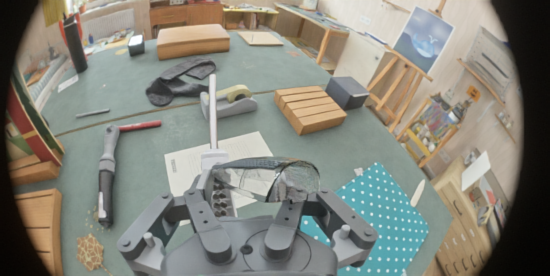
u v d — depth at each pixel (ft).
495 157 2.316
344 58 6.125
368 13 5.664
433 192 1.322
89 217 0.747
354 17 6.338
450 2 2.625
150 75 1.904
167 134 1.364
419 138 3.703
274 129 1.597
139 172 1.086
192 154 1.280
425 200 1.249
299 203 0.331
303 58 2.841
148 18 6.136
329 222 0.339
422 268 0.784
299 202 0.335
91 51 4.295
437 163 4.422
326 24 5.743
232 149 1.375
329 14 7.509
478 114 2.854
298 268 0.203
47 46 3.730
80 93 1.499
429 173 4.705
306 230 1.017
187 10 5.701
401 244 0.950
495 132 2.316
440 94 4.036
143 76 1.874
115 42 4.802
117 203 0.889
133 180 1.033
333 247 0.273
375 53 4.886
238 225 0.294
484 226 1.635
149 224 0.261
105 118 1.338
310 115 1.621
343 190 1.256
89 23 4.478
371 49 4.975
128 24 5.608
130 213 0.876
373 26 5.695
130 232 0.229
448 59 3.462
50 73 3.544
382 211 1.151
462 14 2.435
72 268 0.455
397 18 4.652
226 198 0.676
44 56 3.868
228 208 0.669
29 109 0.551
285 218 0.292
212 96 0.722
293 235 0.239
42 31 3.088
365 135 1.750
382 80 5.737
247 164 0.375
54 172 0.780
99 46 4.598
